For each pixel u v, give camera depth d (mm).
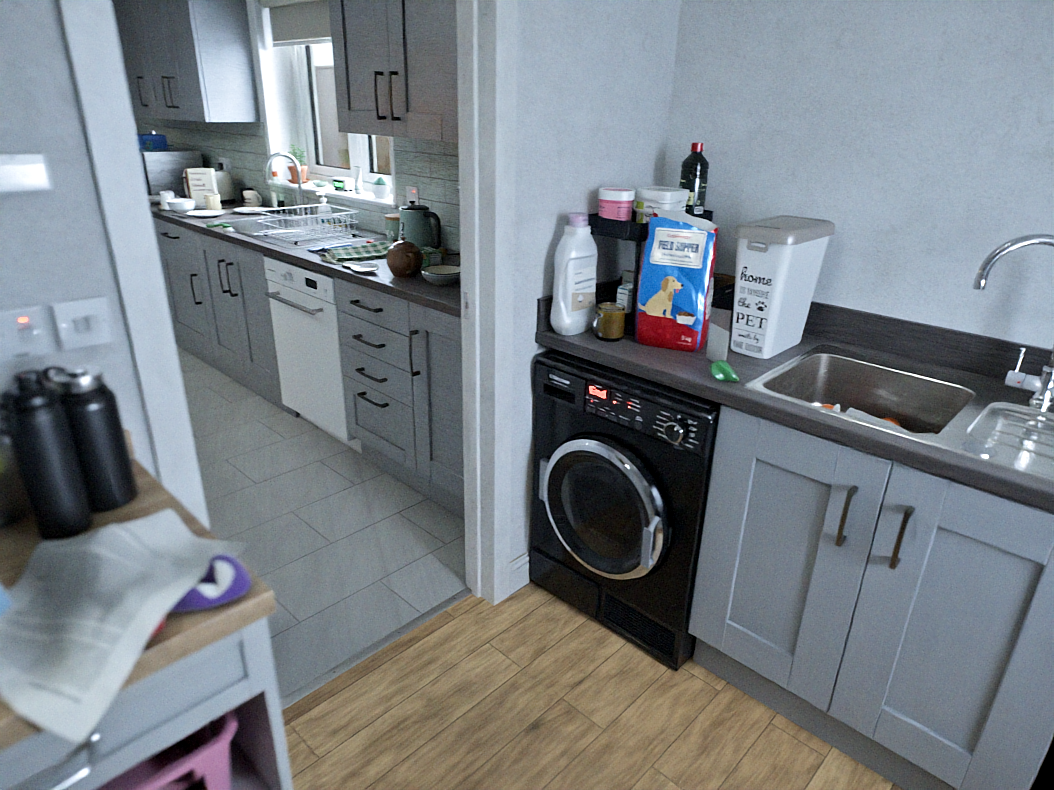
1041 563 1292
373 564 2465
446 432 2566
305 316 3064
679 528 1855
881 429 1468
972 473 1321
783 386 1800
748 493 1703
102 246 1173
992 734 1441
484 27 1640
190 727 960
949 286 1802
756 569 1757
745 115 2055
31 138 1062
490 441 2054
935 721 1532
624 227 1936
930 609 1473
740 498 1720
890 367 1821
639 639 2086
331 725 1828
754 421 1635
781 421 1571
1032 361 1703
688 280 1839
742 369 1789
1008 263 1700
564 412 2044
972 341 1782
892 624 1530
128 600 871
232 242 3349
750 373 1764
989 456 1358
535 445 2176
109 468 1113
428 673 2001
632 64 2025
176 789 1055
